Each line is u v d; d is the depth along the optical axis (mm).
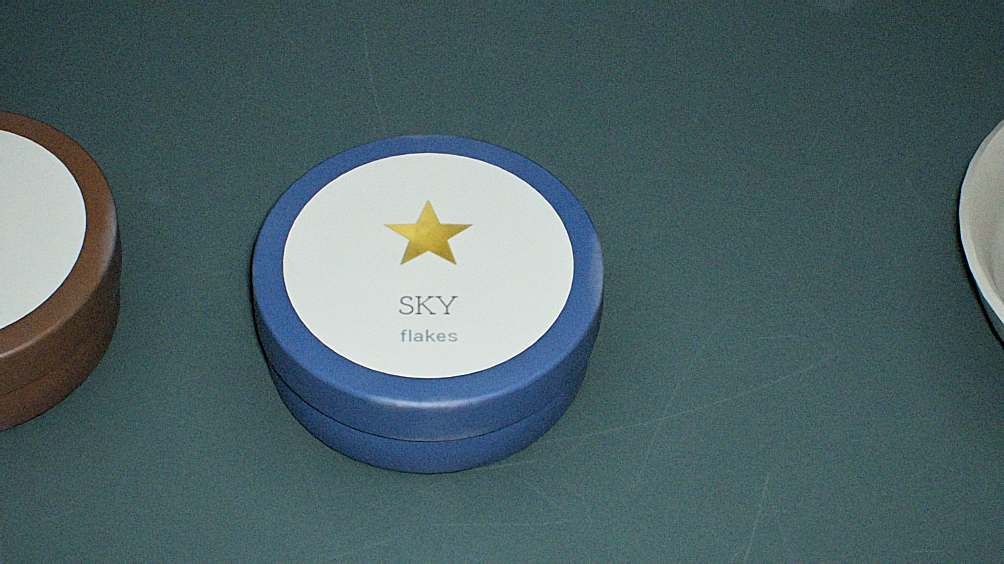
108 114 510
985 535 446
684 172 503
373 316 443
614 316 478
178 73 518
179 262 484
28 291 445
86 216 457
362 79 518
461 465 449
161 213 492
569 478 452
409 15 532
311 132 508
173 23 528
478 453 448
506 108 514
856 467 455
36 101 512
